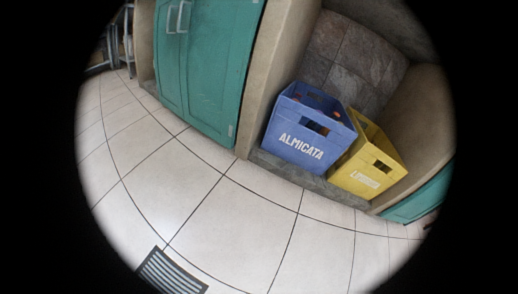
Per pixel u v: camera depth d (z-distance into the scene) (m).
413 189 0.219
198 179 0.383
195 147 0.485
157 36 0.302
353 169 0.374
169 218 0.241
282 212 0.376
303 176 0.456
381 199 0.351
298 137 0.412
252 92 0.320
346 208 0.425
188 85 0.377
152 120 0.504
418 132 0.265
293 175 0.454
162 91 0.488
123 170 0.258
